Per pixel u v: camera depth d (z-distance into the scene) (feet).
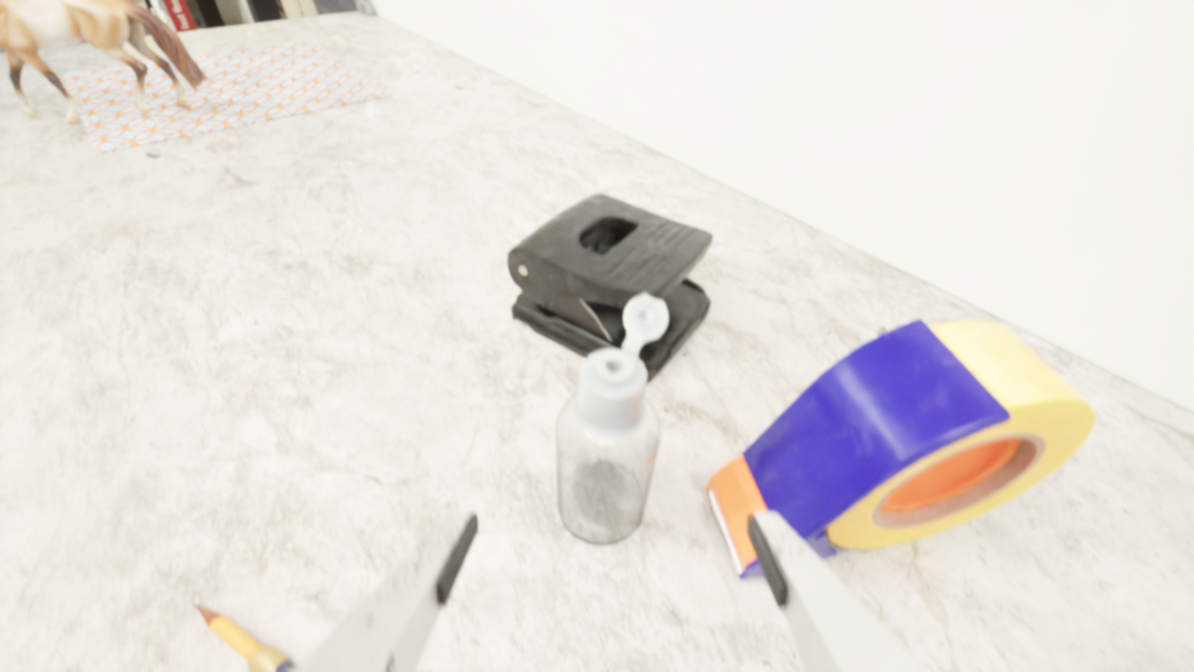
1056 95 1.177
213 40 2.749
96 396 1.095
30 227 1.496
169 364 1.168
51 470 0.970
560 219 1.273
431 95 2.393
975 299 1.497
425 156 1.960
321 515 0.941
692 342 1.325
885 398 0.732
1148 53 1.050
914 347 0.747
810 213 1.749
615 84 2.116
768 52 1.606
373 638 0.339
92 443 1.016
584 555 0.919
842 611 0.368
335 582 0.861
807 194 1.726
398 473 1.010
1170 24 1.013
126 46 2.603
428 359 1.227
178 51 1.937
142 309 1.287
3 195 1.603
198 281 1.374
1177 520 1.043
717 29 1.692
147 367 1.158
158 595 0.830
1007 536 0.995
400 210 1.682
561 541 0.934
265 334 1.252
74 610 0.808
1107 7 1.062
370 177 1.822
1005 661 0.838
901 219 1.545
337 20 3.149
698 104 1.874
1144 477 1.113
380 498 0.971
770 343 1.340
